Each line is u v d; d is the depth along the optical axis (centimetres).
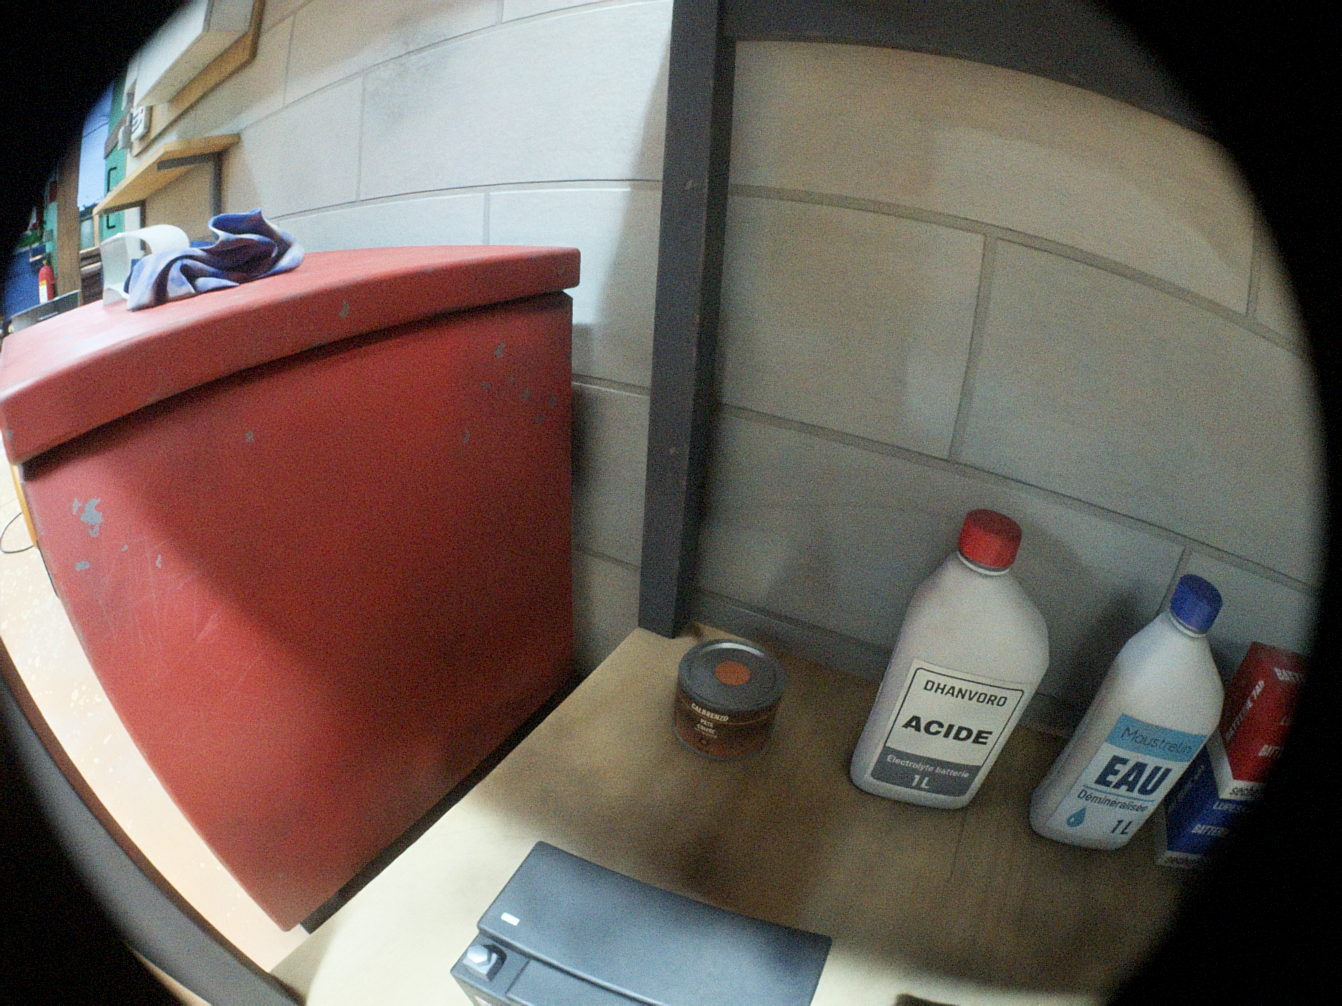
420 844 36.8
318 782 38.8
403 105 59.9
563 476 59.7
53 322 41.4
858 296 46.2
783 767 45.9
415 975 27.2
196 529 27.2
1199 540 36.4
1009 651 33.5
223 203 88.4
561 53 48.7
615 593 71.6
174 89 82.4
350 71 61.7
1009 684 34.1
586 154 52.4
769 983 19.4
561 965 20.1
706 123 39.6
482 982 19.6
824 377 50.3
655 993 19.0
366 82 61.2
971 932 30.1
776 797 43.1
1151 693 28.5
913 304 44.1
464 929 31.1
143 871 14.2
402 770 47.8
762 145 44.6
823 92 40.1
